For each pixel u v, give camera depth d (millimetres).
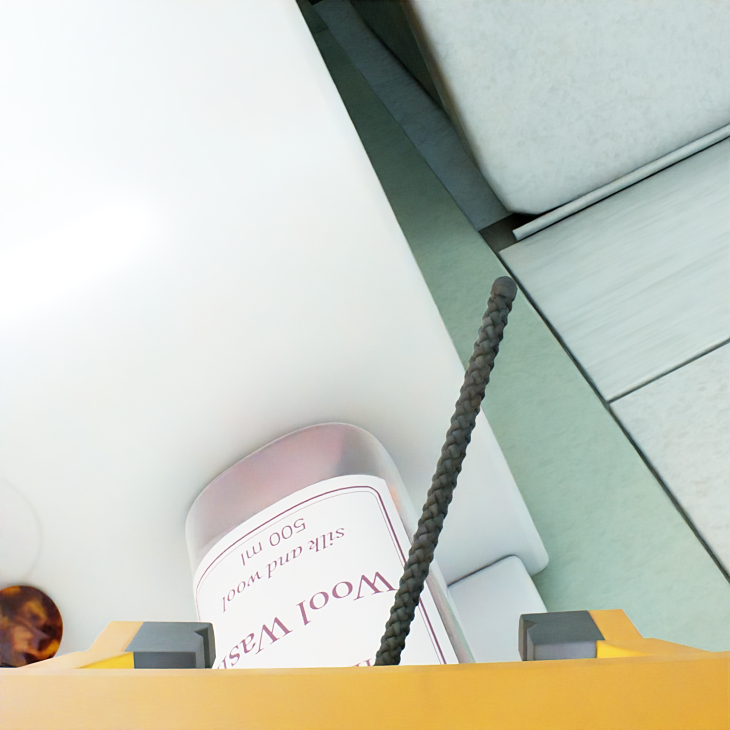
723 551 427
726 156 623
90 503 375
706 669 110
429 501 200
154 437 368
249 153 328
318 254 349
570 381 530
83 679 113
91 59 305
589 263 598
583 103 609
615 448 486
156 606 403
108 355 350
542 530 468
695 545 430
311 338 363
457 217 677
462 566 425
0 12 293
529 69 593
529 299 599
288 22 312
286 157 331
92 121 313
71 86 307
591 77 603
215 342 356
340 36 1018
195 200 332
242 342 358
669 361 518
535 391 534
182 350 355
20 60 300
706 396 492
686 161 634
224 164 328
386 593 307
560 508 473
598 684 108
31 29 297
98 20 300
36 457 362
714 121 632
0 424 353
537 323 572
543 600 440
